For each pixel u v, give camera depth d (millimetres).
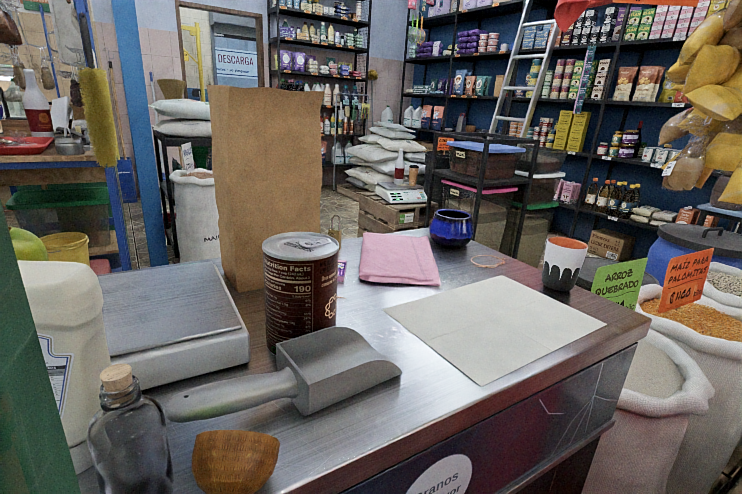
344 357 405
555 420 473
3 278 80
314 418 332
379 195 3253
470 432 376
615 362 514
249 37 7783
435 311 513
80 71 1303
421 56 5125
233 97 440
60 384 243
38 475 82
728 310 1113
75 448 265
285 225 533
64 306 227
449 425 352
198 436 253
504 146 2732
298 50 4905
